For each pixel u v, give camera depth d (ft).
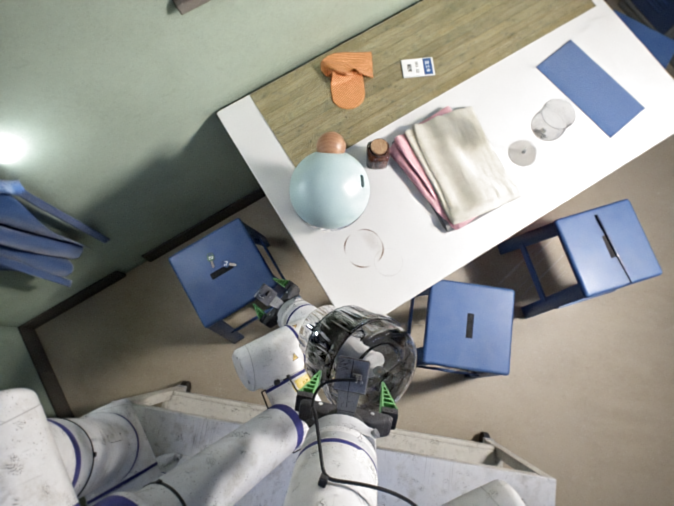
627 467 5.583
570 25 4.256
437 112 4.029
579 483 5.552
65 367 5.964
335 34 4.123
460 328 4.547
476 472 3.829
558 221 4.781
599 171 3.925
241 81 3.974
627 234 4.735
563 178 3.915
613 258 4.680
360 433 1.723
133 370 5.942
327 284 3.742
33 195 3.572
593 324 5.980
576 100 4.072
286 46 3.893
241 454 2.284
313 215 3.339
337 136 3.353
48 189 3.811
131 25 2.869
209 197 5.618
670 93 4.082
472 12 4.294
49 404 5.578
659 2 6.432
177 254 4.765
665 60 5.187
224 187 5.605
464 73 4.149
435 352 4.498
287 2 3.443
